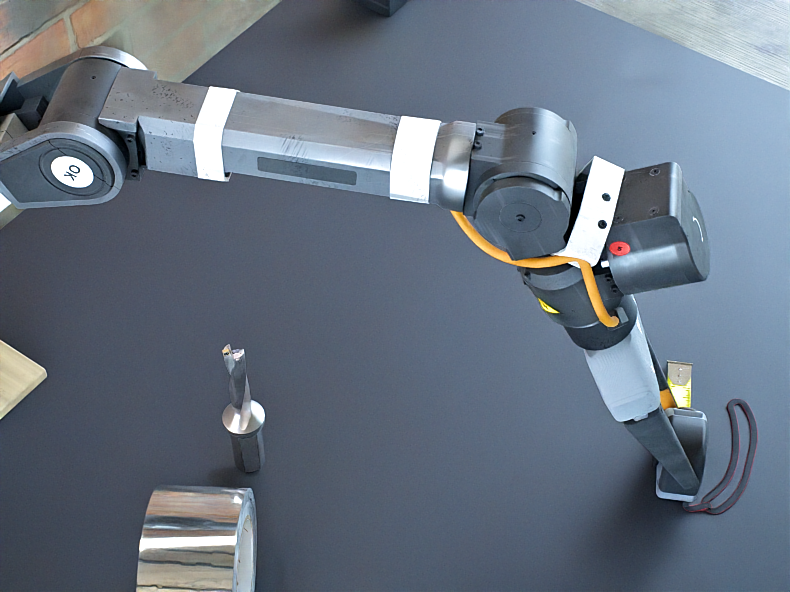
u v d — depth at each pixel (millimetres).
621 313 874
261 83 1380
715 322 1178
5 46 1741
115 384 1136
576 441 1098
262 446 1066
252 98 835
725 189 1282
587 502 1061
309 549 1035
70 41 1836
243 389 1003
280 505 1060
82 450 1093
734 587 1014
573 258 819
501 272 1215
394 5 1444
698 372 1143
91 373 1143
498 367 1147
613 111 1352
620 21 1443
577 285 859
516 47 1416
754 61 2668
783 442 1097
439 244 1237
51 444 1097
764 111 1352
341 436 1102
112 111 820
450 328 1174
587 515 1054
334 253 1230
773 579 1018
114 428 1107
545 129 818
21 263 1223
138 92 832
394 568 1024
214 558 898
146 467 1083
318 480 1075
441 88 1375
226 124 819
